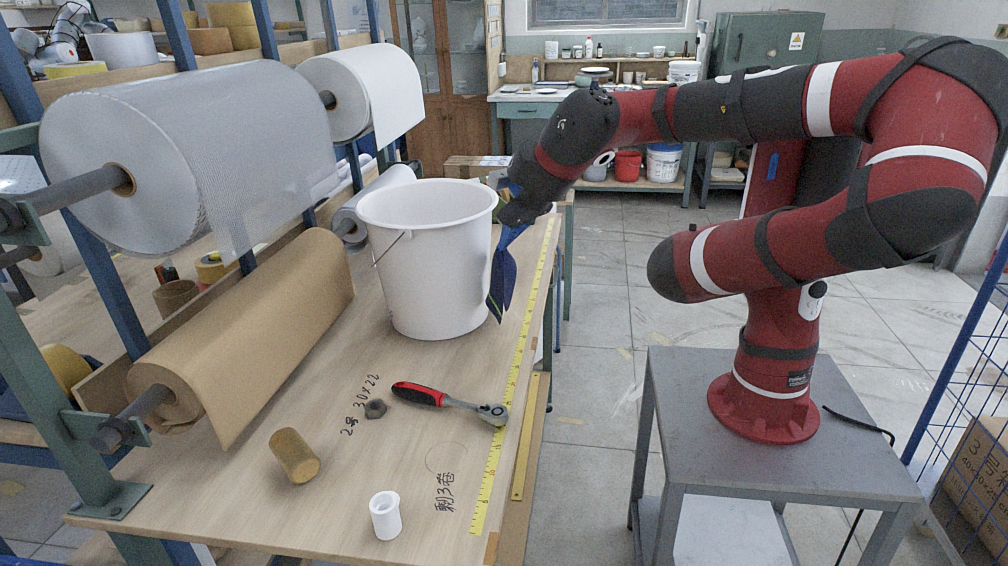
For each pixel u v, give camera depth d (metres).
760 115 0.669
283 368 0.873
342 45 1.572
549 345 1.844
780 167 0.798
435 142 4.196
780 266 0.641
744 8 3.740
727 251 0.709
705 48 3.521
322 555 0.654
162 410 0.720
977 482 1.308
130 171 0.610
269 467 0.774
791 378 0.932
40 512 1.659
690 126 0.751
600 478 1.719
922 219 0.494
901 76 0.554
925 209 0.489
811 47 3.309
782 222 0.623
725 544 1.234
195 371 0.695
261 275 0.885
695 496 1.353
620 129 0.757
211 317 0.769
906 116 0.529
